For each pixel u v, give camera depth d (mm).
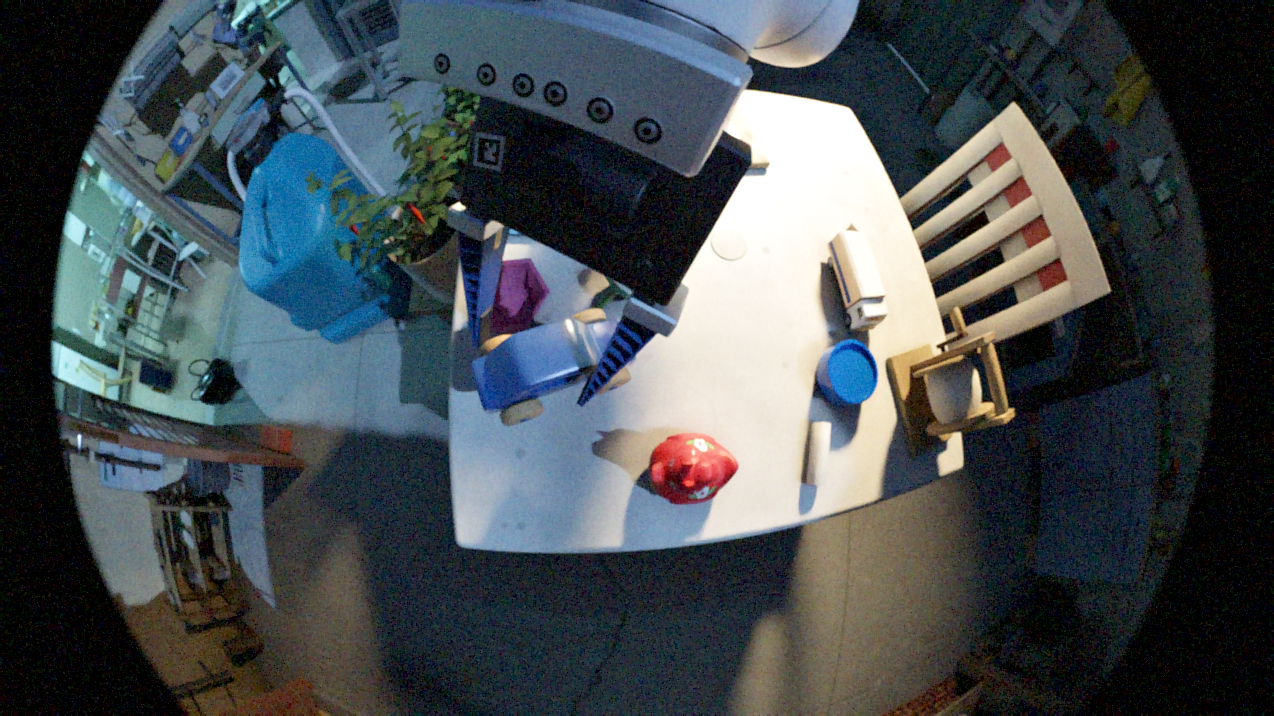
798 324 419
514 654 846
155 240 824
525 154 127
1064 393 977
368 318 1073
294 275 701
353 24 1496
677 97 59
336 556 893
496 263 214
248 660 552
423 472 1010
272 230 624
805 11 89
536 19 52
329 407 1052
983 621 779
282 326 1137
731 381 400
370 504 965
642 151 70
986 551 895
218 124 597
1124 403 415
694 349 409
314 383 1074
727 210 462
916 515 973
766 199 470
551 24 52
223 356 1084
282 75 1991
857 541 960
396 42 1804
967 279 1251
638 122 65
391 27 1698
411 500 982
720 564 954
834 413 390
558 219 156
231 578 681
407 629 838
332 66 1816
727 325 417
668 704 797
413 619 854
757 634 878
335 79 1718
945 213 456
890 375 403
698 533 354
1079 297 214
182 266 1267
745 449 379
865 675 785
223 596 620
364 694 696
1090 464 568
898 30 1716
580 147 128
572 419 386
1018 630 609
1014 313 336
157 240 824
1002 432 1046
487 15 52
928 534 948
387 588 880
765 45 114
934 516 966
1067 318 702
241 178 1092
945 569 895
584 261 166
